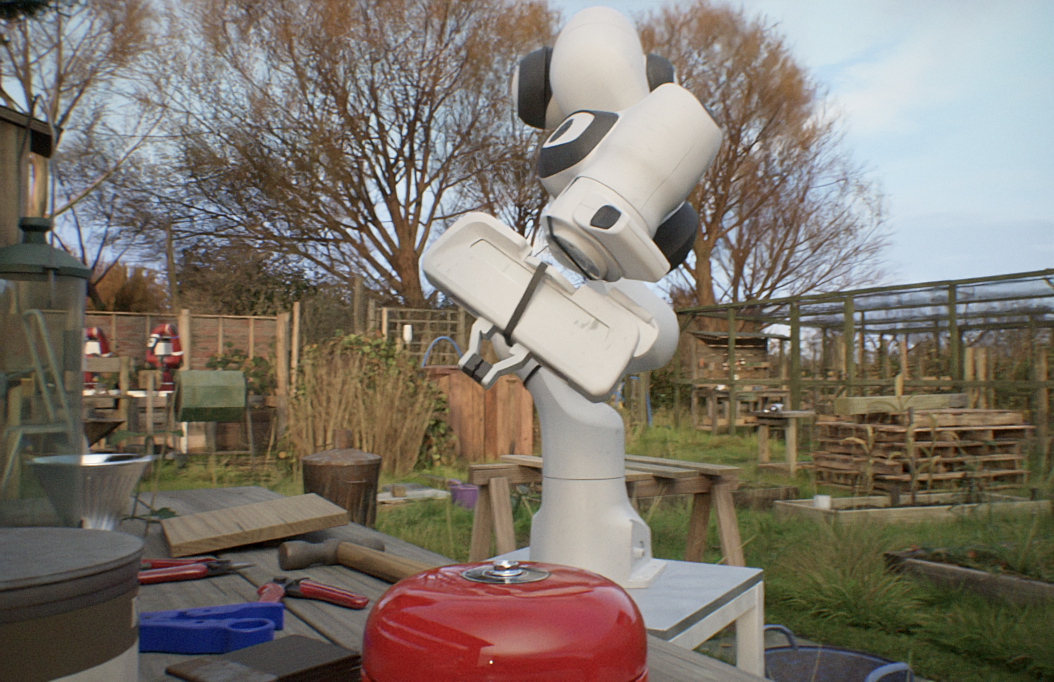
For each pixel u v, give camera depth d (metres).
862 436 7.778
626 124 0.855
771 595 4.268
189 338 12.958
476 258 0.840
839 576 4.276
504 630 0.452
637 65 1.099
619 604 0.491
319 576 0.880
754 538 5.899
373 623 0.490
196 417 10.193
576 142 0.882
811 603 4.022
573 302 0.823
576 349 0.808
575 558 1.255
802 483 8.152
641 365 1.271
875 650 3.478
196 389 10.097
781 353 15.975
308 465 4.978
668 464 2.981
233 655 0.562
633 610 0.499
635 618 0.494
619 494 1.287
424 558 0.968
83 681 0.305
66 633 0.299
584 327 0.816
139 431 11.625
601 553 1.257
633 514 1.320
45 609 0.294
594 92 1.084
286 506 1.117
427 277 0.852
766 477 7.982
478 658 0.446
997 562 4.407
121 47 20.839
